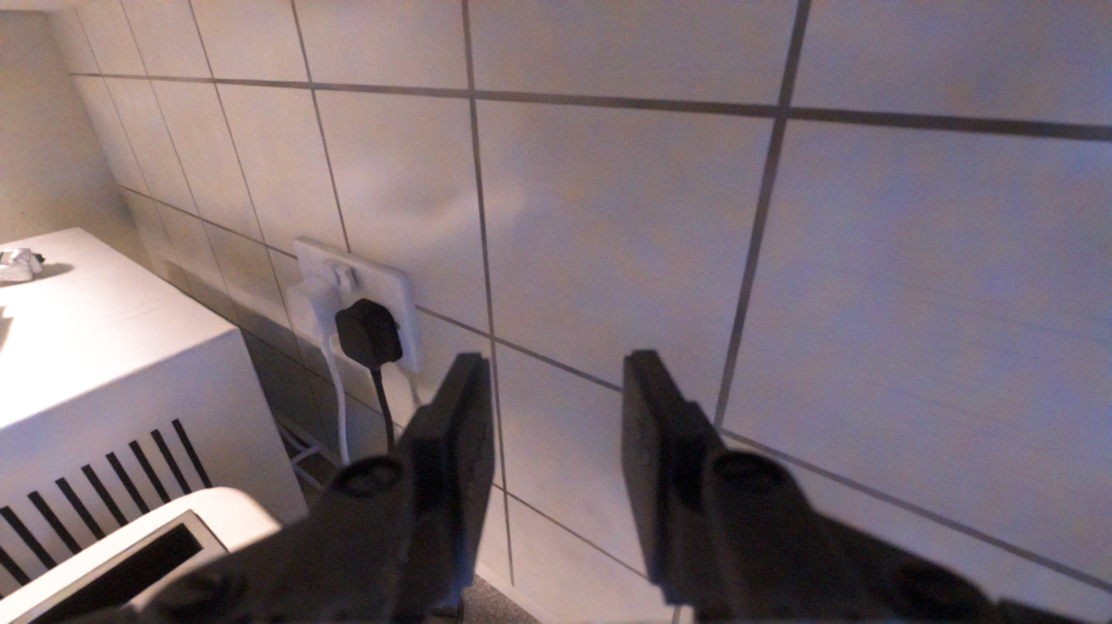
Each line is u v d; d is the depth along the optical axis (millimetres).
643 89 192
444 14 234
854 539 60
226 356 386
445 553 71
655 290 227
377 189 325
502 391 333
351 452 563
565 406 300
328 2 279
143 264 749
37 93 607
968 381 166
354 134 315
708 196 194
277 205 421
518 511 388
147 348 361
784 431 217
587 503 328
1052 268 142
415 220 314
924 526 196
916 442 185
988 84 134
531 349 297
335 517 58
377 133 301
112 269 493
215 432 395
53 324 394
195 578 54
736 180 185
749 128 175
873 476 200
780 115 168
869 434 194
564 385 293
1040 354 151
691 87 181
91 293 444
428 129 273
